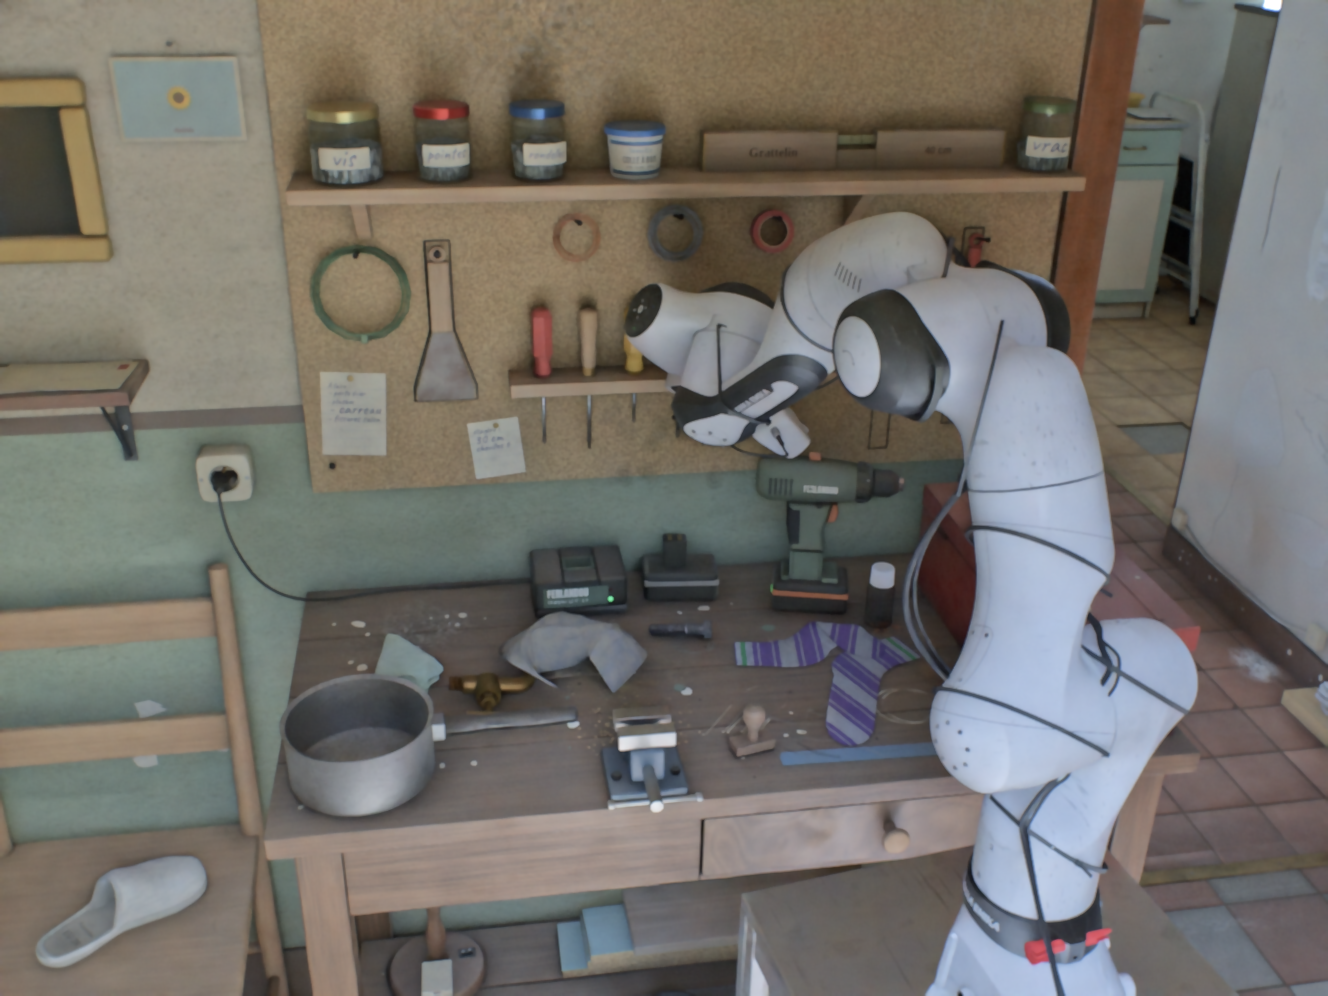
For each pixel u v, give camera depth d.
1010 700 1.006
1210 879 2.488
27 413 1.673
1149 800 1.590
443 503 1.826
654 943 1.943
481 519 1.847
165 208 1.591
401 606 1.812
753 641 1.745
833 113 1.659
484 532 1.857
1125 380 5.000
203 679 1.886
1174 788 2.738
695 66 1.605
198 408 1.708
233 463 1.707
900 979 1.239
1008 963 1.134
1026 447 1.011
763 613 1.812
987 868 1.138
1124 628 1.091
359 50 1.533
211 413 1.713
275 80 1.532
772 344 1.282
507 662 1.688
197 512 1.771
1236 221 3.281
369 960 2.003
